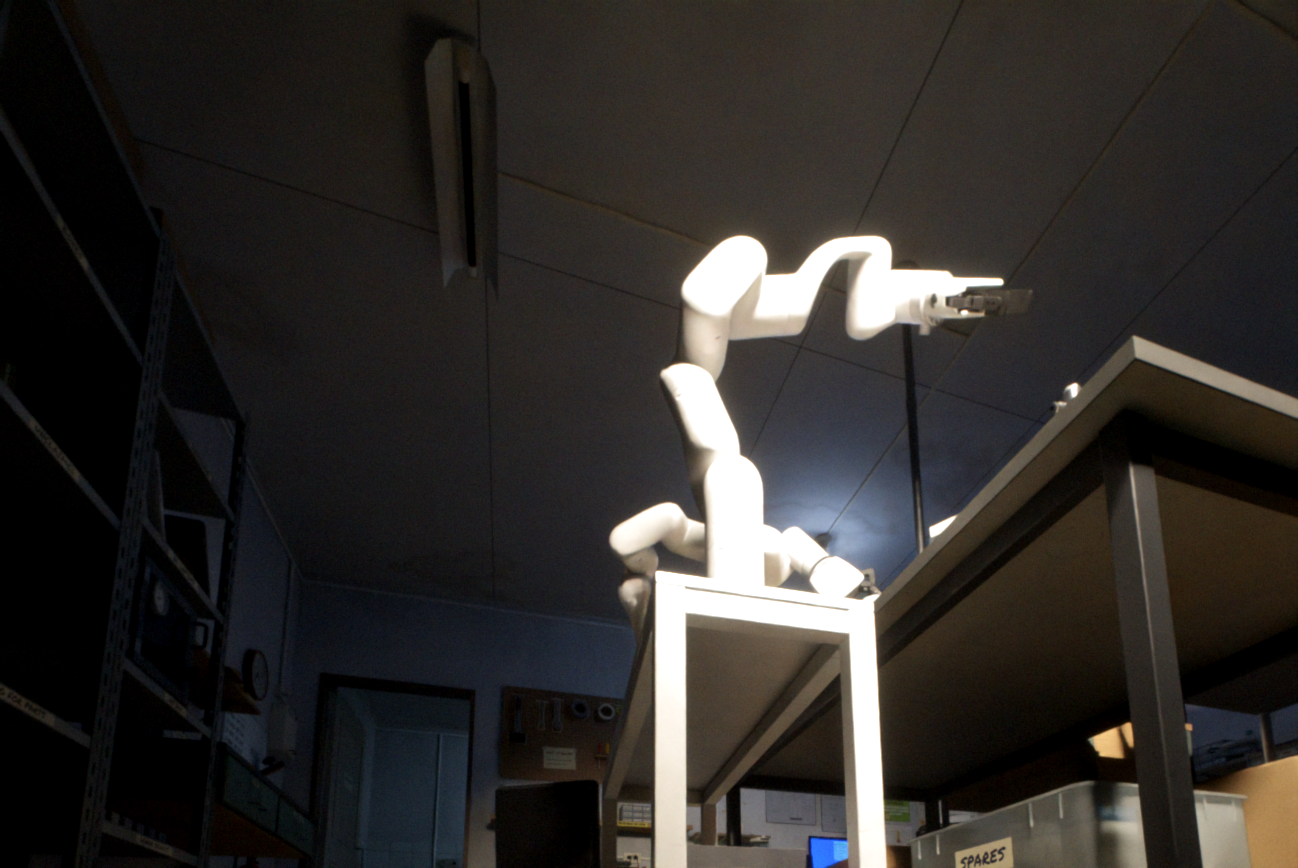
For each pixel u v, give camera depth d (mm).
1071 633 1211
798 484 3619
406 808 6835
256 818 2350
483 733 4544
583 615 4879
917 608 1096
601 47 1907
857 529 3993
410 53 1914
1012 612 1137
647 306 2646
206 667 2593
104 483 1598
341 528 3915
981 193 2277
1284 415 737
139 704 1827
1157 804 671
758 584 1068
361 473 3494
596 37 1886
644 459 3428
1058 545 959
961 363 2912
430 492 3638
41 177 1535
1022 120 2082
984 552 942
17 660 1571
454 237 2338
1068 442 772
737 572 1051
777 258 2475
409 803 6852
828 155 2165
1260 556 992
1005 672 1365
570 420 3182
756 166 2192
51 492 1432
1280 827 934
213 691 2071
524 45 1901
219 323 2690
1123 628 716
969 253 2466
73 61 1343
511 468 3475
